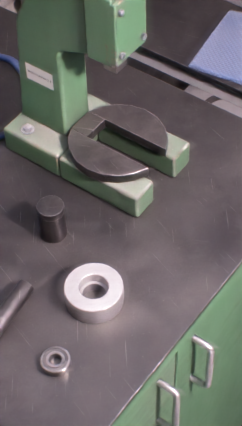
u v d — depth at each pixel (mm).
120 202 1360
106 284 1265
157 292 1279
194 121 1488
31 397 1182
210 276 1293
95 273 1263
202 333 1432
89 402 1175
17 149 1442
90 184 1378
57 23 1238
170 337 1232
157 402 1401
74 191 1401
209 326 1447
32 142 1408
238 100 1637
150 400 1365
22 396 1183
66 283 1254
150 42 1691
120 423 1295
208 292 1276
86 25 1196
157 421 1443
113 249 1329
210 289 1279
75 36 1232
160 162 1402
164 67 1701
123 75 1563
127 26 1188
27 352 1224
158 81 1551
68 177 1404
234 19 1718
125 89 1541
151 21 1730
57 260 1319
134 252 1324
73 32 1229
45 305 1271
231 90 1616
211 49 1666
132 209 1352
